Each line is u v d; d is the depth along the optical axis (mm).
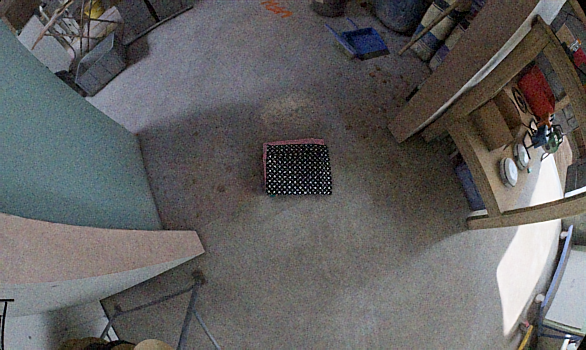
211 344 696
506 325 602
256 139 915
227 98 969
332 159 891
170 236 603
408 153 897
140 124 950
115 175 623
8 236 71
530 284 652
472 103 544
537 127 606
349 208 841
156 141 922
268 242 812
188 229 823
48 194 268
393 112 948
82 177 431
